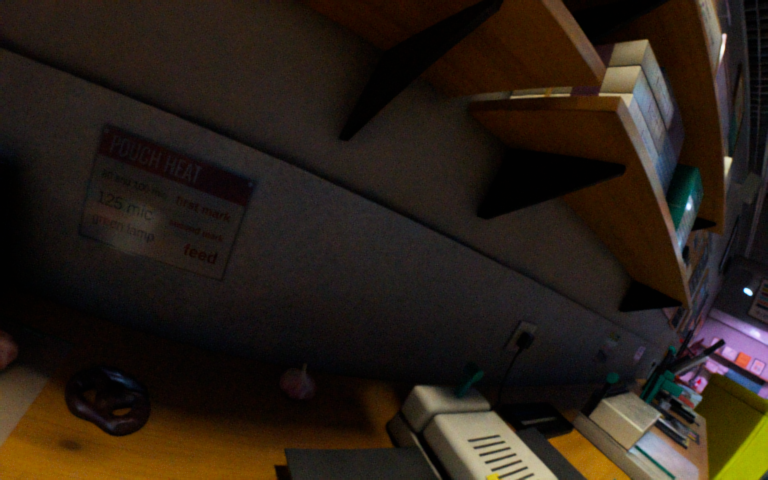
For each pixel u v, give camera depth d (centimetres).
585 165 35.8
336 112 37.6
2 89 18.6
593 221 61.7
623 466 48.9
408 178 44.7
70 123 23.8
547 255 64.8
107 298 31.7
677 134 44.7
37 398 17.4
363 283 46.0
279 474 26.5
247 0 28.3
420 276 49.8
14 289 24.9
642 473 44.6
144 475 18.5
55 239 26.7
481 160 48.7
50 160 23.9
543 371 82.9
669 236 40.1
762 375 255.1
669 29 32.0
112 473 16.8
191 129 30.2
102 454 17.6
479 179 49.8
